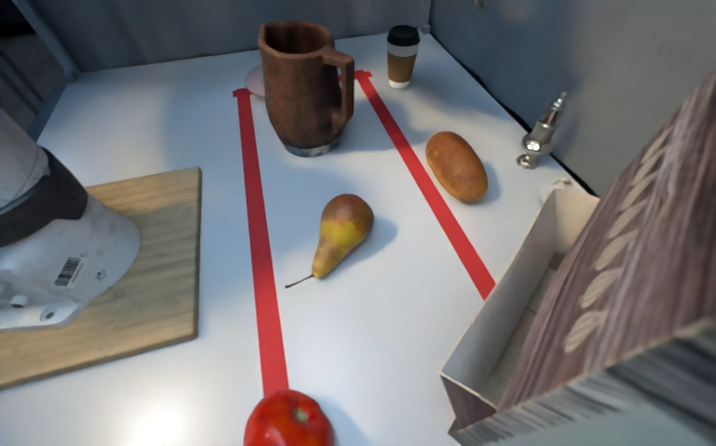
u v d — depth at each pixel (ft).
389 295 1.302
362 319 1.241
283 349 1.174
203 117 2.075
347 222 1.290
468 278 1.346
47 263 1.078
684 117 0.695
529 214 1.557
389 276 1.355
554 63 1.713
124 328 1.176
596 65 1.477
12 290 1.104
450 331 1.210
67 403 1.072
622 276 0.486
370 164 1.786
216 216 1.564
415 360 1.147
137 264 1.343
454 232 1.493
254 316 1.252
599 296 0.523
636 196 0.667
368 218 1.327
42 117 2.106
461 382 0.856
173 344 1.188
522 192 1.646
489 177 1.715
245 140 1.925
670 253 0.391
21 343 1.146
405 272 1.366
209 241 1.473
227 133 1.969
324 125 1.645
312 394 1.083
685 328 0.286
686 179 0.482
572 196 1.099
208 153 1.855
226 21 2.477
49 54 8.108
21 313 1.182
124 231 1.342
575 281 0.683
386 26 2.811
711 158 0.445
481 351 0.914
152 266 1.336
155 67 2.490
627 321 0.389
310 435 0.841
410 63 2.108
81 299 1.207
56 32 2.241
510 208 1.581
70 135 1.969
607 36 1.403
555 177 1.711
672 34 1.190
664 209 0.491
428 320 1.237
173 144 1.908
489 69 2.215
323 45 1.596
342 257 1.341
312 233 1.497
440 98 2.190
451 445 0.993
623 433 0.422
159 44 2.470
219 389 1.094
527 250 1.023
